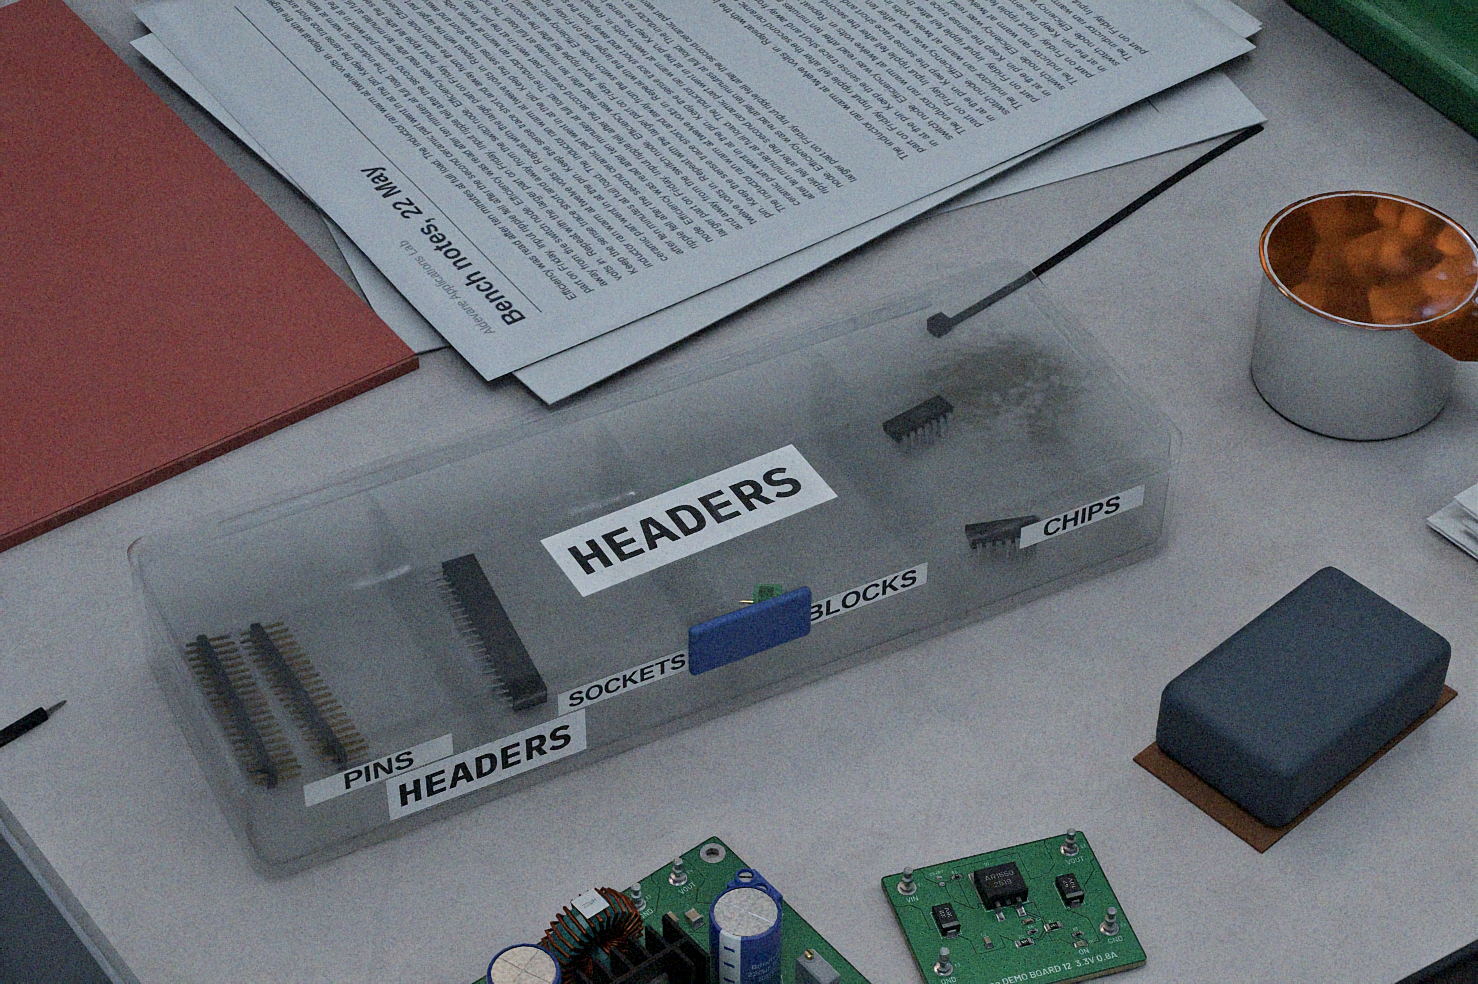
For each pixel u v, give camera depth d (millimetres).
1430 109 910
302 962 665
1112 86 905
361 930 672
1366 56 927
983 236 862
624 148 880
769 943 639
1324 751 686
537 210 858
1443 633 744
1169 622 746
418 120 889
